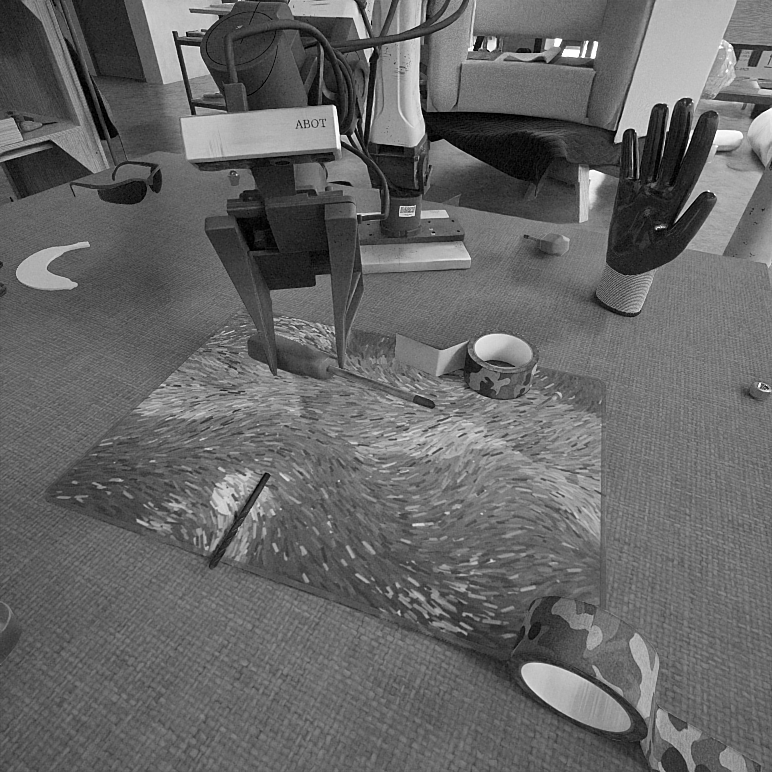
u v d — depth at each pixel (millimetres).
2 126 1570
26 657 321
